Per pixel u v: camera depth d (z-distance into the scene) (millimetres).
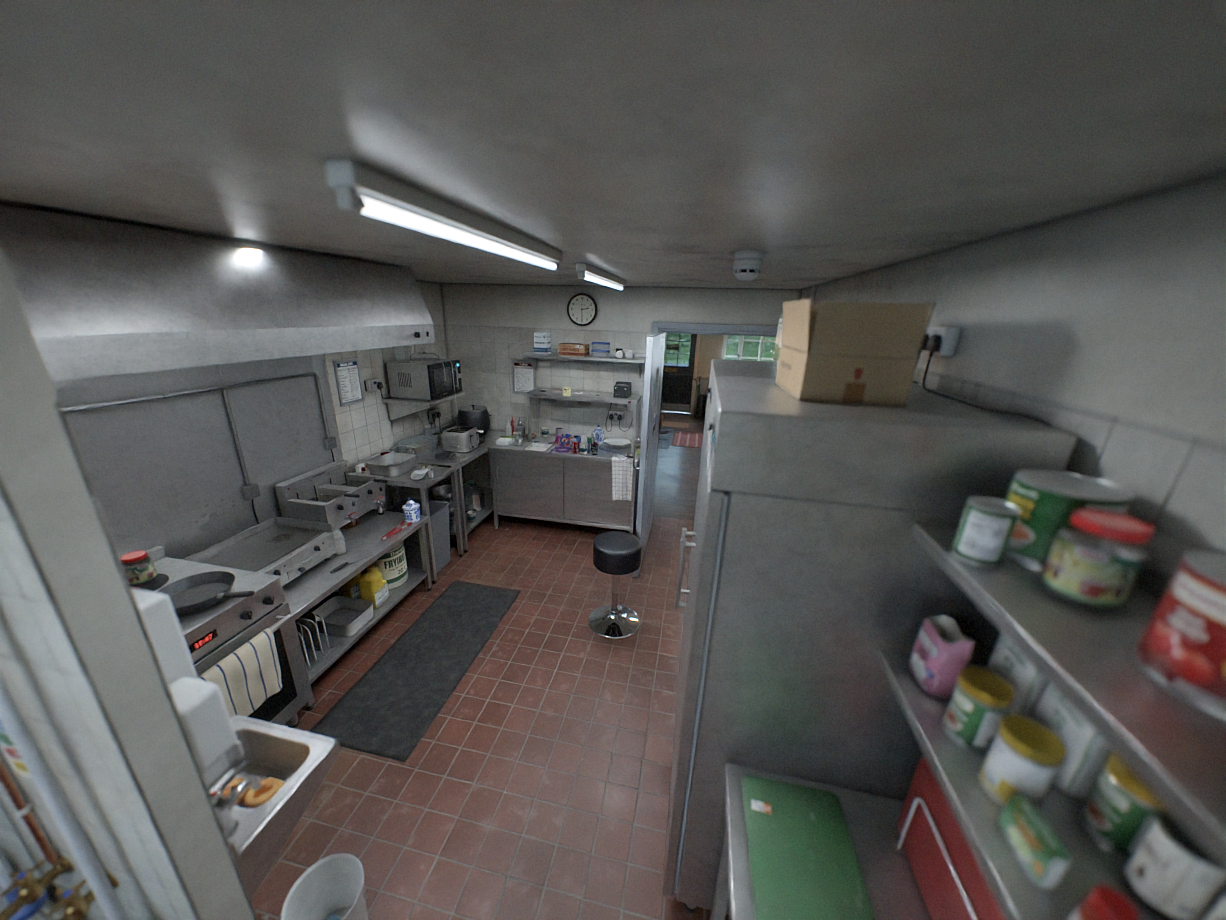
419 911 1684
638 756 2299
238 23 405
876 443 993
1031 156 668
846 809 1212
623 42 417
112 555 803
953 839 940
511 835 1936
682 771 1436
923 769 1072
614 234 1437
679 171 787
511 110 565
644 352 4295
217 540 2585
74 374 1271
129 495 2158
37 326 1197
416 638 3062
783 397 1246
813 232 1307
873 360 1139
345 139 681
